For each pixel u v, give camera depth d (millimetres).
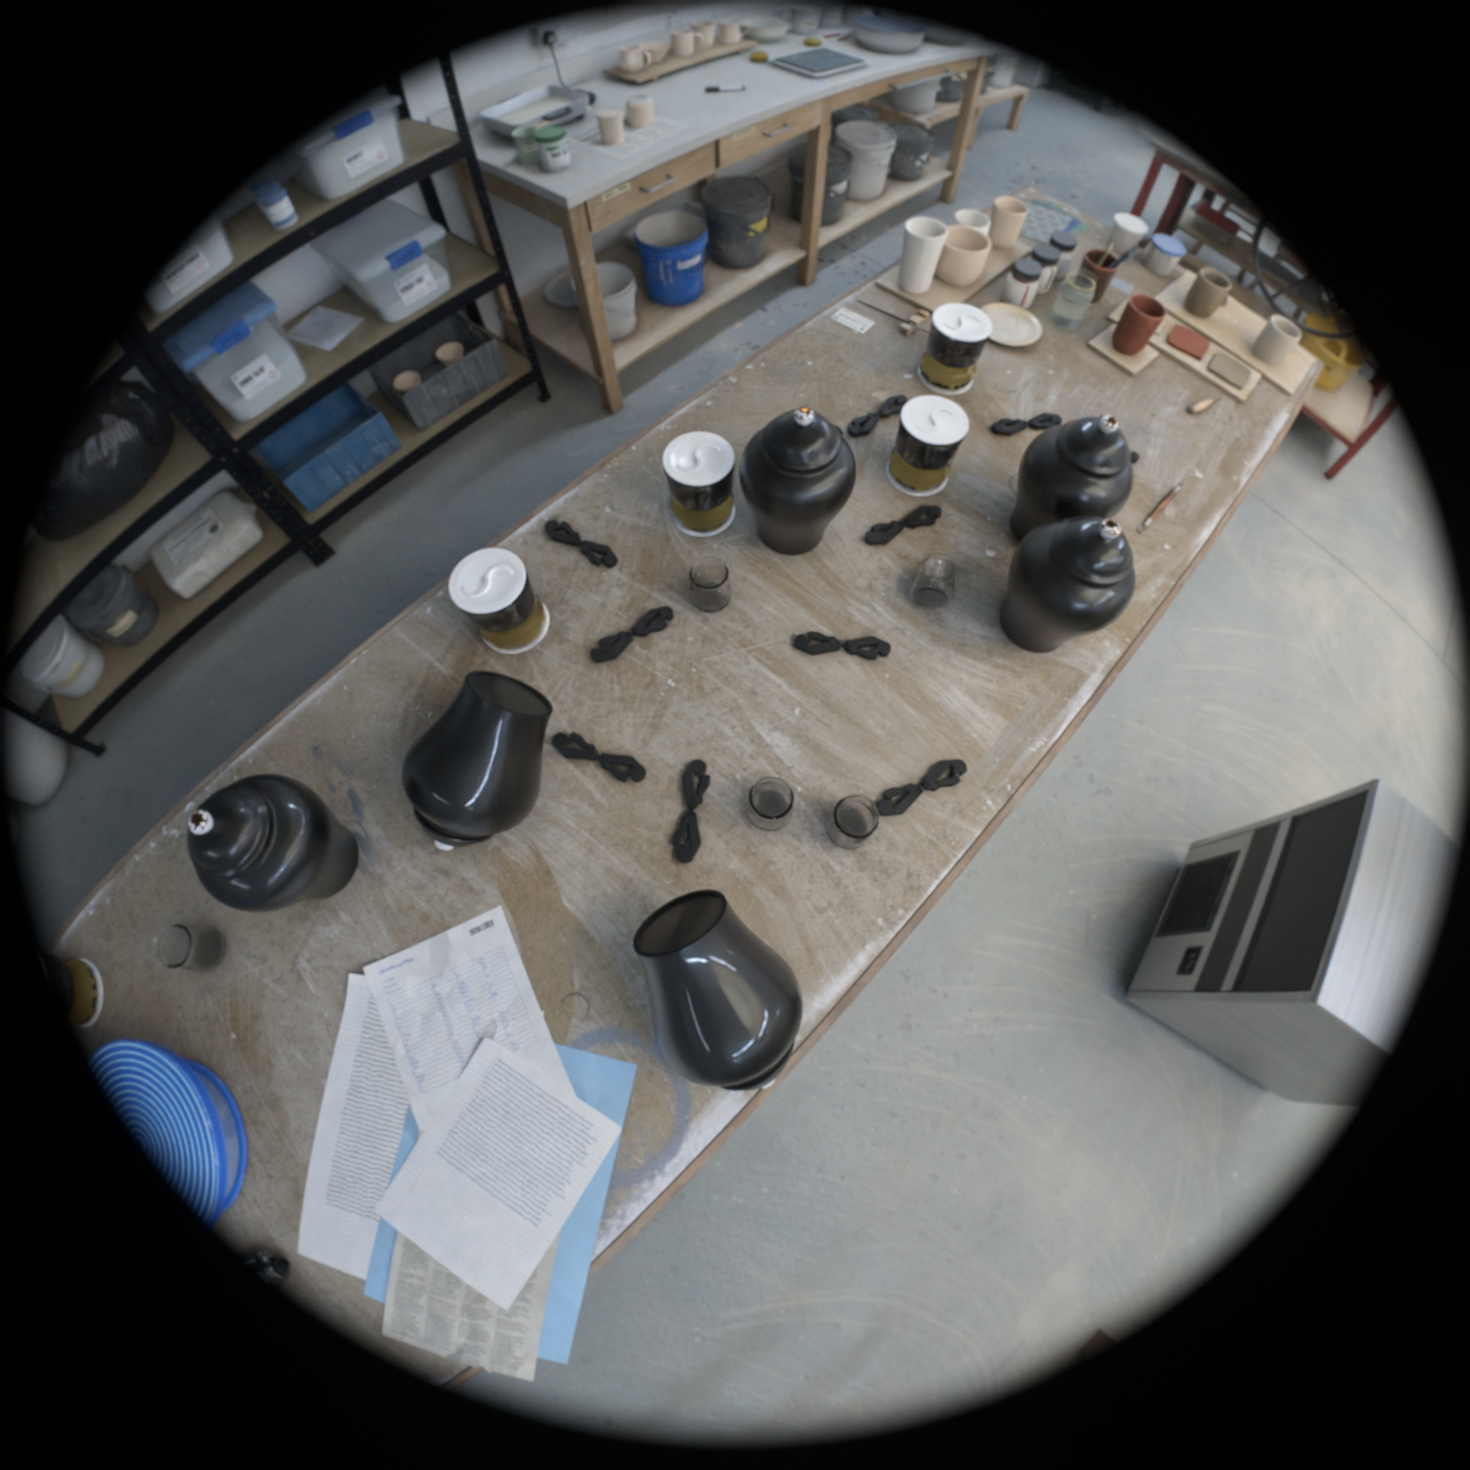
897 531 1094
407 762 793
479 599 914
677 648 1026
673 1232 1455
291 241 1407
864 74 1968
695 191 2731
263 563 2006
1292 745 1912
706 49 2006
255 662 2044
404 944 858
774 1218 1467
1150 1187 1462
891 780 942
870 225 2925
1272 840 1356
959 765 938
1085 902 1745
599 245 2596
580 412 2437
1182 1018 1426
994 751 958
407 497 2293
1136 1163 1488
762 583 1070
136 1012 810
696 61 1962
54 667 1657
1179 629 2070
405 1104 780
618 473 1160
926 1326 1359
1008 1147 1518
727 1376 1320
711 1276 1416
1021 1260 1412
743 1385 1310
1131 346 1245
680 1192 1491
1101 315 1345
